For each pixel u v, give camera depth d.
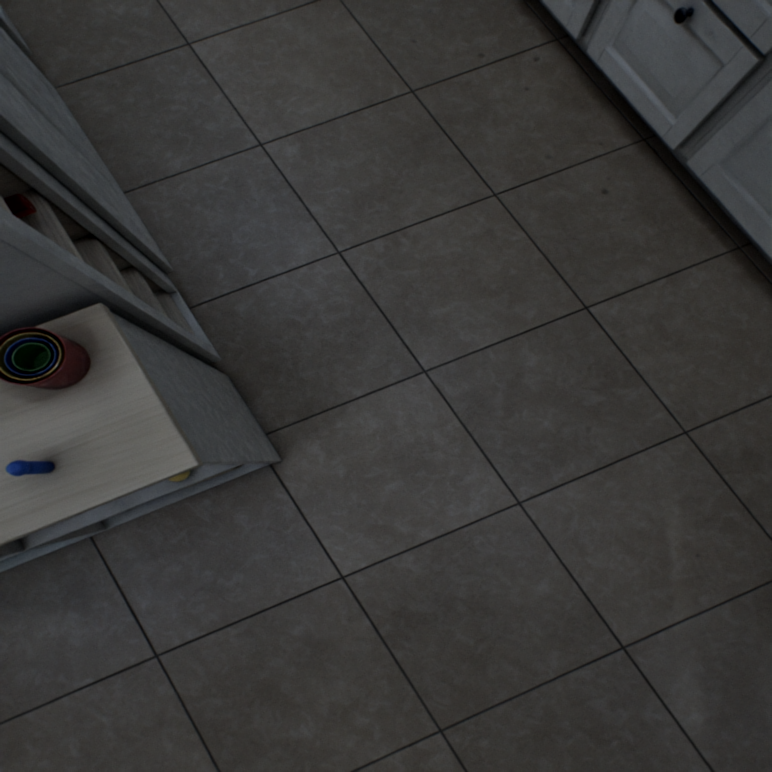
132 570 1.183
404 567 1.186
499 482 1.223
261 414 1.253
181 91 1.425
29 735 1.118
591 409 1.257
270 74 1.437
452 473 1.227
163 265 1.159
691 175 1.379
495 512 1.212
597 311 1.305
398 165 1.383
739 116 1.082
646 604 1.171
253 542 1.195
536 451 1.237
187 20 1.469
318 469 1.228
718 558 1.191
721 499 1.216
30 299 0.637
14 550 0.854
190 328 1.169
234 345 1.286
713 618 1.166
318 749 1.114
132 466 0.637
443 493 1.218
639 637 1.158
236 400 1.170
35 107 0.933
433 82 1.433
